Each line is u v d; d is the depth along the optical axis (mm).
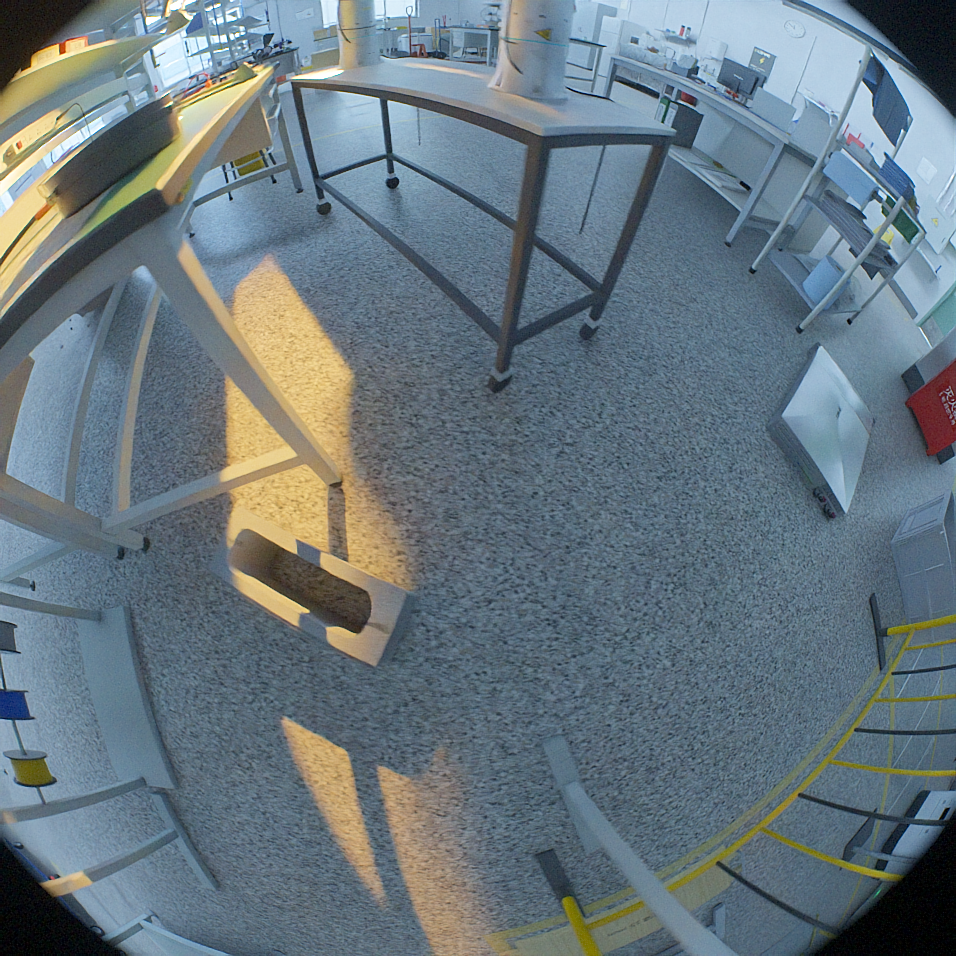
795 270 1194
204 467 893
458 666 743
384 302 1122
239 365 421
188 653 700
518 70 385
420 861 533
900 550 785
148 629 707
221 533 827
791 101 1658
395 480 899
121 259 212
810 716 633
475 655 753
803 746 593
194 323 329
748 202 1155
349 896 457
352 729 673
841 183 573
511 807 607
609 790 618
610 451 946
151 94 700
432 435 946
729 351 1119
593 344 1081
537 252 1249
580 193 1482
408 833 570
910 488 945
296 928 353
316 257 1223
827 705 636
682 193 1643
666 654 750
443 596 801
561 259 945
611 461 935
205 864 417
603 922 307
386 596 618
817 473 873
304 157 1682
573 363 1049
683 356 1089
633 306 1163
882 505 906
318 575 805
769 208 1367
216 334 359
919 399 1033
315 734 660
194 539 816
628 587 814
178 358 1041
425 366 1026
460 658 750
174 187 187
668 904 163
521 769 649
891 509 900
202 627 732
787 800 392
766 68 1550
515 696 719
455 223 1311
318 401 977
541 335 1084
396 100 497
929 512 701
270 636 742
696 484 918
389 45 4463
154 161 202
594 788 622
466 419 966
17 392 431
